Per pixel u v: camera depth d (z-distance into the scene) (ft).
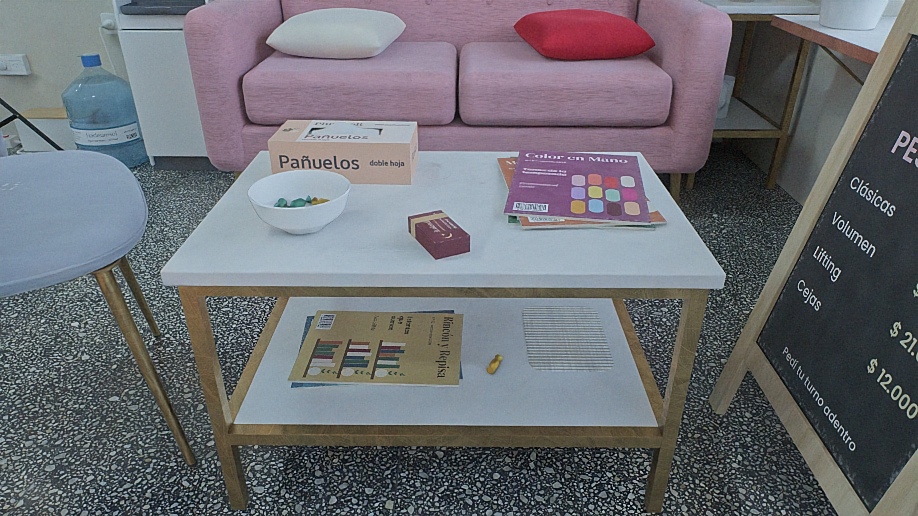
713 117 5.846
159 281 5.374
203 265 2.665
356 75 5.716
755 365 3.630
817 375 3.129
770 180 7.108
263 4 6.549
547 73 5.737
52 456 3.671
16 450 3.711
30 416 3.957
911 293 2.644
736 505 3.382
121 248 3.012
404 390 3.378
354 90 5.724
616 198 3.172
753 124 7.050
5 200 3.090
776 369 3.468
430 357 3.577
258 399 3.315
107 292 3.102
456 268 2.648
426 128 5.968
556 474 3.563
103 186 3.316
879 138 2.989
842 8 4.988
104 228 2.970
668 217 3.085
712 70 5.608
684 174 7.536
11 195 3.142
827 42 4.879
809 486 3.493
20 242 2.782
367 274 2.623
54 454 3.684
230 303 5.081
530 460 3.652
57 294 5.192
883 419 2.675
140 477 3.538
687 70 5.653
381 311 4.034
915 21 2.861
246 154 6.067
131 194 3.308
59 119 8.009
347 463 3.630
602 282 2.634
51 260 2.794
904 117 2.855
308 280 2.639
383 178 3.423
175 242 5.994
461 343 3.694
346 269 2.639
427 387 3.400
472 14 6.977
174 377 4.286
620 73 5.738
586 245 2.829
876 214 2.922
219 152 5.990
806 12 6.236
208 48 5.545
